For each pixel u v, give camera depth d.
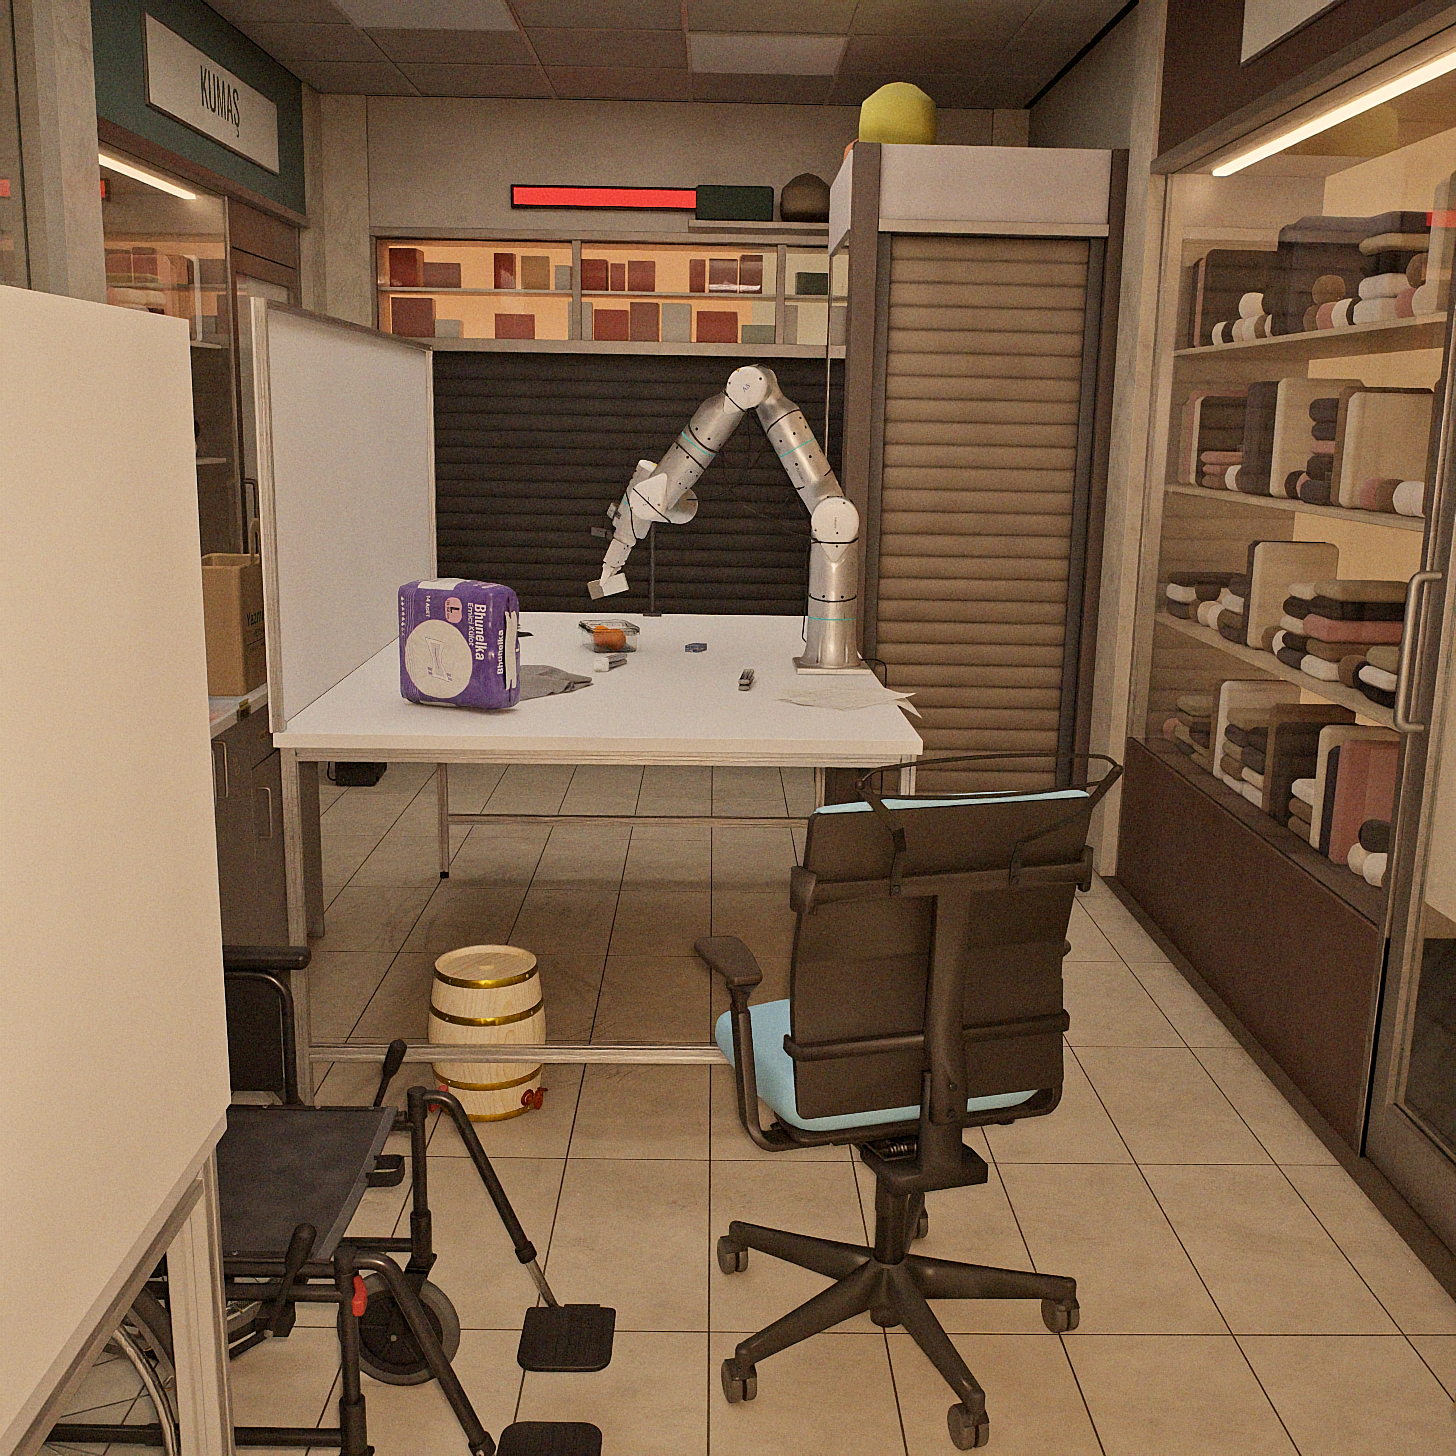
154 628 1.371
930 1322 2.341
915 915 2.214
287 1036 2.255
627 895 4.810
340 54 5.812
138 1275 1.395
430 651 3.171
